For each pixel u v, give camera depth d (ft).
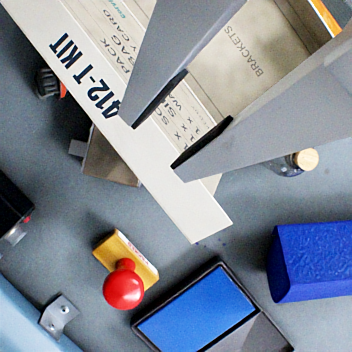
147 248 1.206
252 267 1.242
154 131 0.610
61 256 1.192
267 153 0.353
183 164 0.452
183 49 0.330
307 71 0.277
